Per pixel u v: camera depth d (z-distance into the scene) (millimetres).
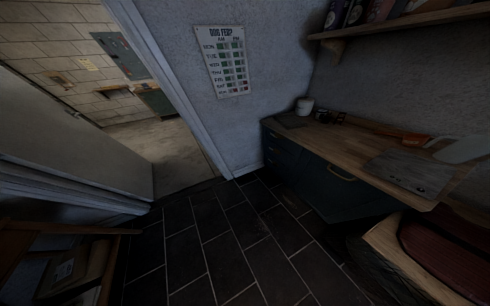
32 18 1760
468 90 439
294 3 540
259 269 831
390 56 541
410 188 395
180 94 589
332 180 656
